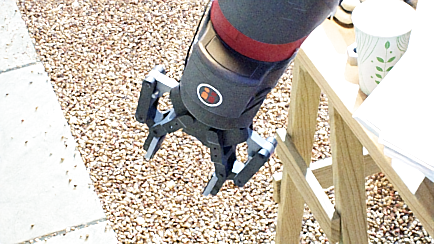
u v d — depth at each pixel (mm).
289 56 843
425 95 1182
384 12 1317
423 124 1155
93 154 2417
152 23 2791
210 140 947
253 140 943
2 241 2214
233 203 2265
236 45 826
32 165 2389
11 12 2863
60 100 2566
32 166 2386
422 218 1192
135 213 2260
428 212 1177
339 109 1349
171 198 2288
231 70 819
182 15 2819
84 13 2844
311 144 1779
